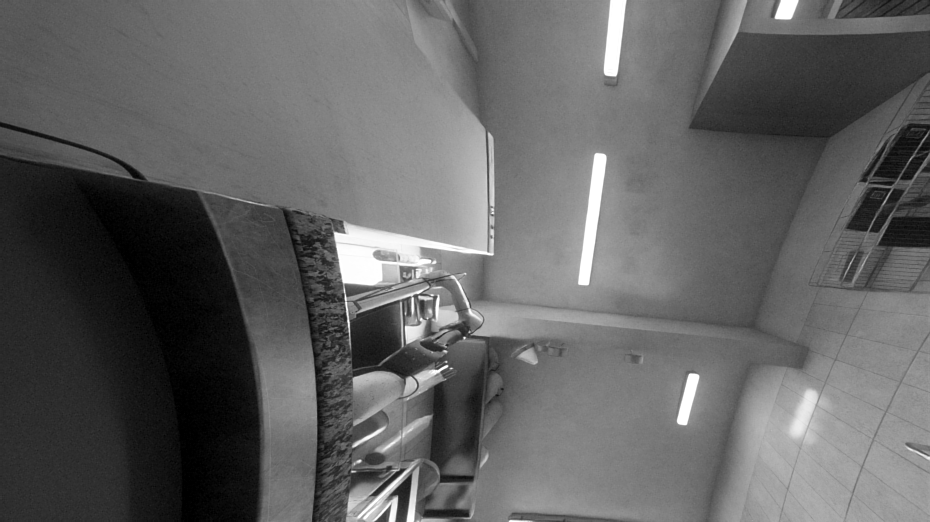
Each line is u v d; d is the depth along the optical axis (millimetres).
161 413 223
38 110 287
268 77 393
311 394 273
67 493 200
